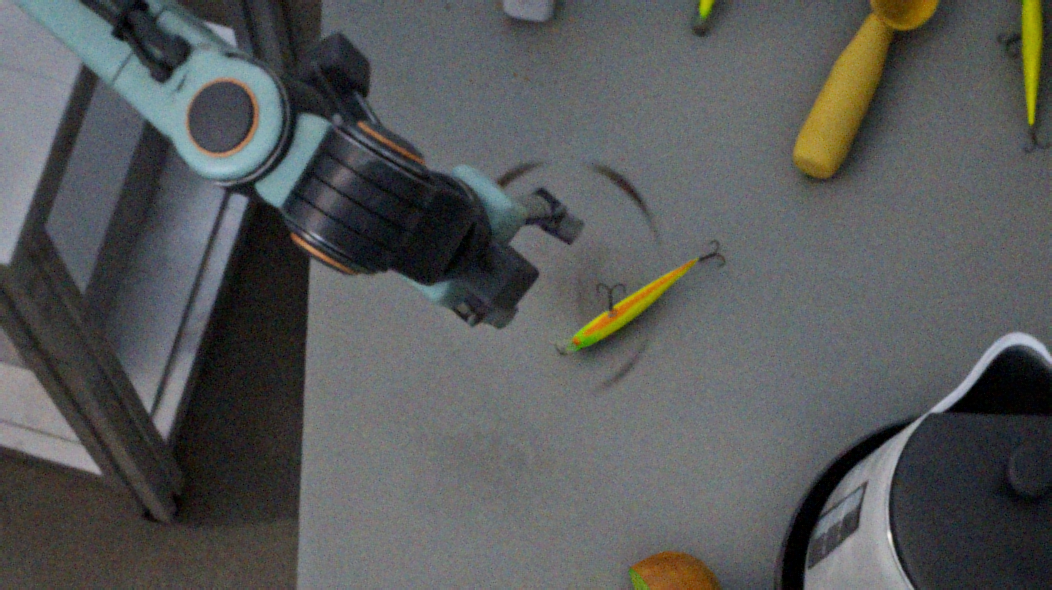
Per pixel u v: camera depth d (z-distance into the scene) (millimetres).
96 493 2344
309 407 1439
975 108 1475
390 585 1424
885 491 1229
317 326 1446
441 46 1474
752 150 1468
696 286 1455
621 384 1445
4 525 2338
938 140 1472
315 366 1443
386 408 1440
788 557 1410
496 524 1430
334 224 1064
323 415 1438
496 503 1432
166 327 2216
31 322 1716
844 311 1454
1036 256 1462
